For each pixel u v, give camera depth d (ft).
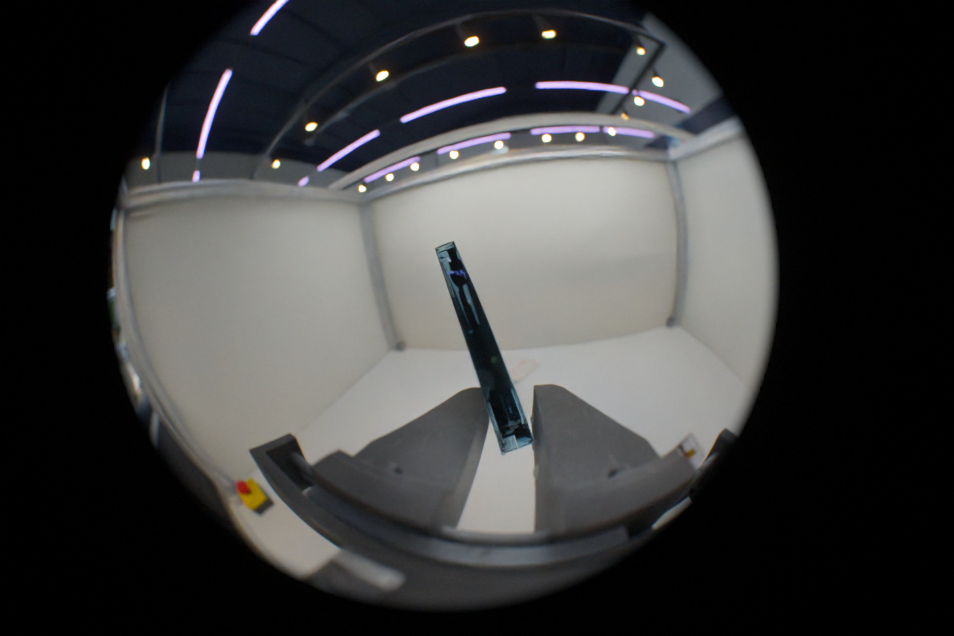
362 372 2.302
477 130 1.349
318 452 1.009
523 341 2.337
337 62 9.703
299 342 1.548
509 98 21.488
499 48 9.991
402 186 2.296
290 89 10.524
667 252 1.393
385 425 1.430
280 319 1.393
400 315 2.876
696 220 0.878
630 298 1.729
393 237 2.636
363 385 2.076
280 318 1.395
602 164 1.546
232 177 13.424
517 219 2.069
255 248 1.197
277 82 8.351
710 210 0.584
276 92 9.670
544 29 1.282
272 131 15.714
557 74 13.906
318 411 1.514
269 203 1.310
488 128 1.321
